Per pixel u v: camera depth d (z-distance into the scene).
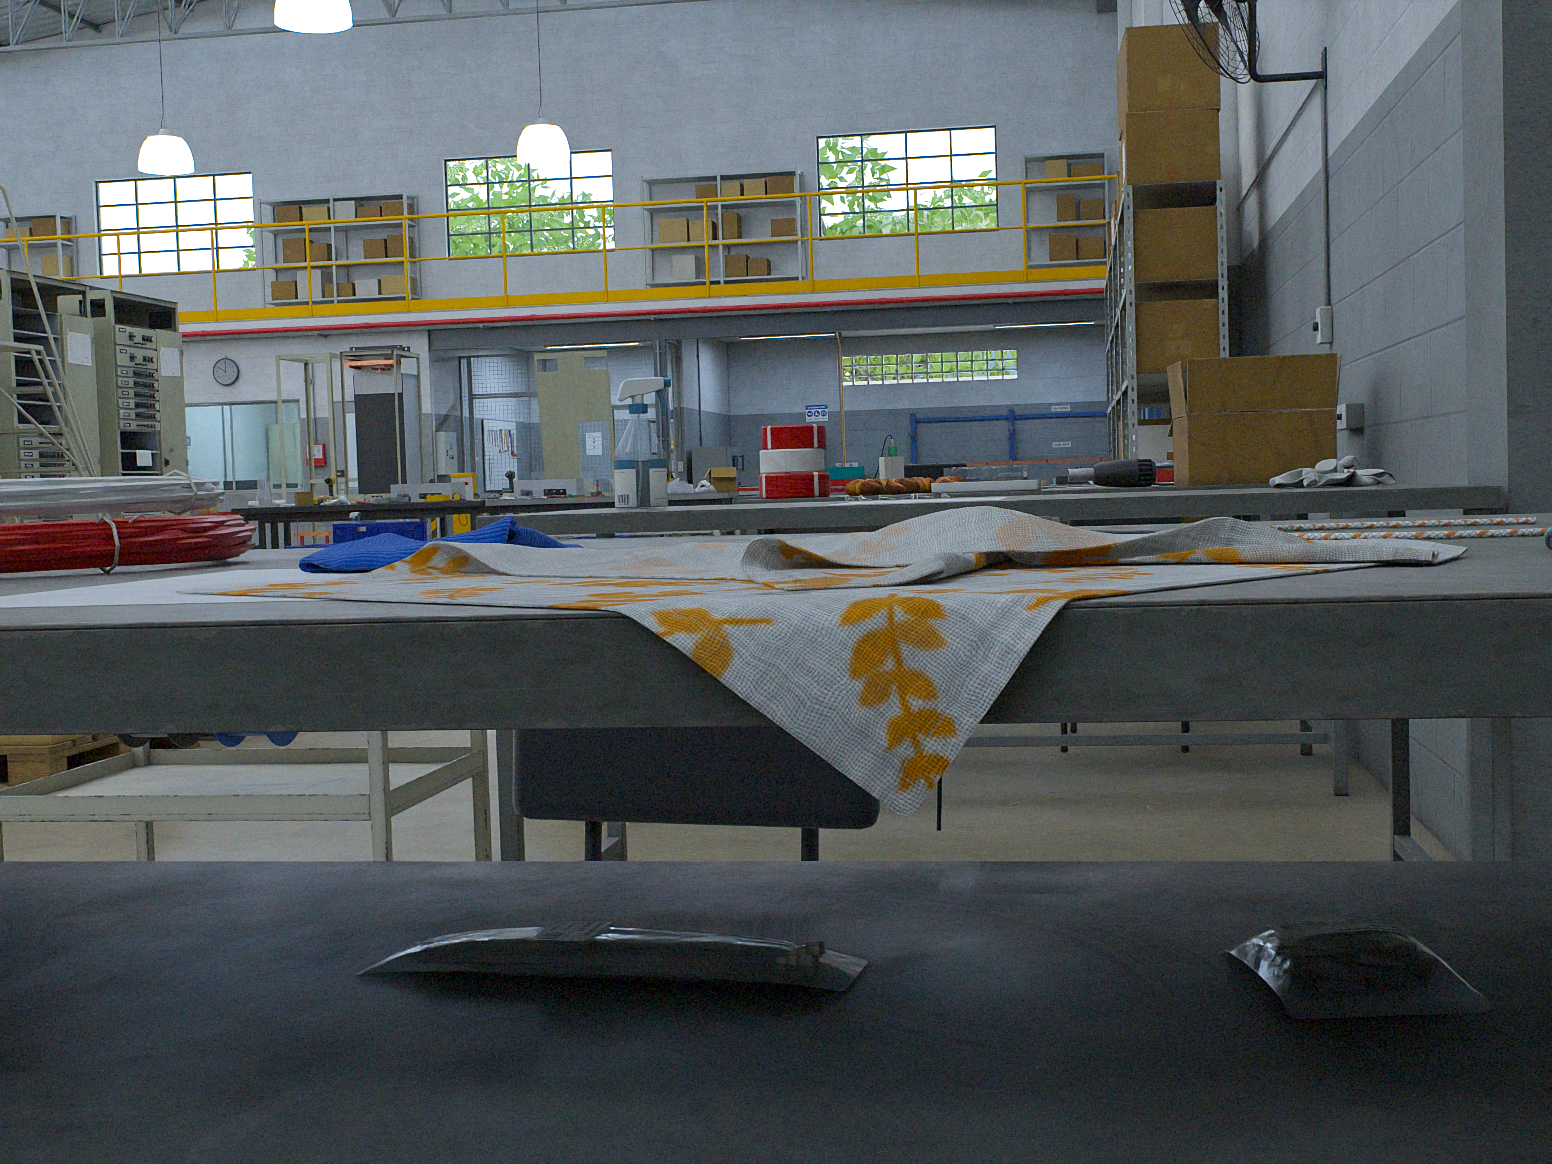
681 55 24.745
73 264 26.255
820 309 20.527
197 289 25.986
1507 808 2.991
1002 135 24.145
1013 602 0.527
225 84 25.761
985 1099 0.699
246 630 0.564
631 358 25.072
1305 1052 0.742
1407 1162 0.622
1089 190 24.010
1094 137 23.964
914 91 24.291
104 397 12.974
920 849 4.424
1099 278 20.136
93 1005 0.871
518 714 0.552
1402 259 4.609
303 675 0.562
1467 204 3.175
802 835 1.759
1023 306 20.334
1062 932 0.951
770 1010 0.826
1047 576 0.639
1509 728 2.963
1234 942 0.919
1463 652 0.509
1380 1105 0.678
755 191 24.273
